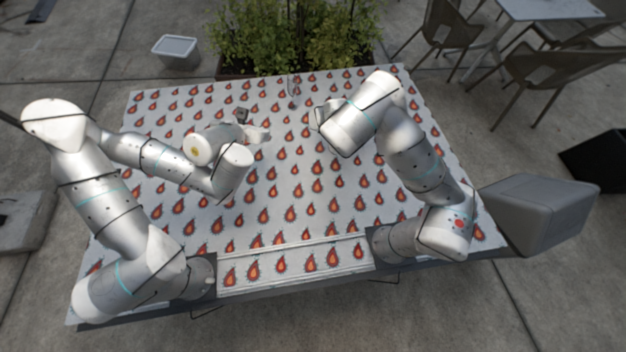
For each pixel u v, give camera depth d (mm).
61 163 441
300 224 953
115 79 2430
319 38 1655
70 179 443
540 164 1932
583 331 1371
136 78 2438
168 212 977
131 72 2484
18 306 1427
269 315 1405
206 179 633
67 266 1538
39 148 2000
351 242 918
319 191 1026
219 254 895
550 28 2130
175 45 2395
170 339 1347
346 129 420
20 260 1557
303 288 841
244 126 757
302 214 974
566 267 1542
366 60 1958
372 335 1357
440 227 511
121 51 2660
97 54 2632
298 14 1710
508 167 1917
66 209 1732
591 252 1589
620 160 1599
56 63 2553
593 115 2197
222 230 940
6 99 2284
